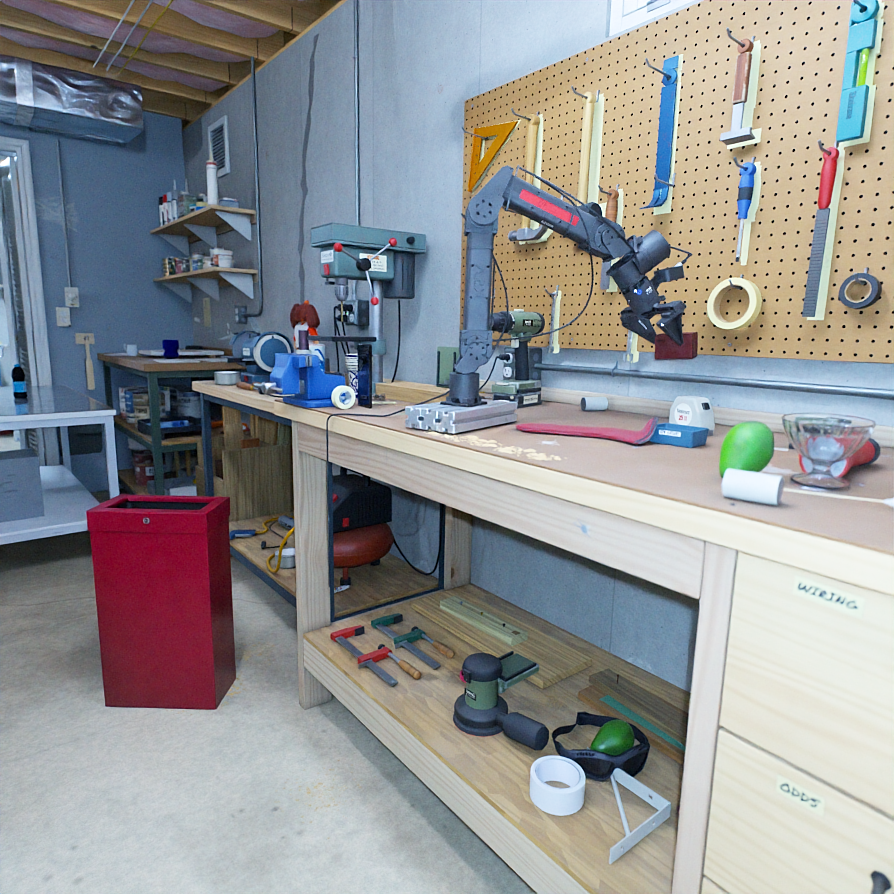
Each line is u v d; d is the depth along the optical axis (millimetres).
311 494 1721
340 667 1602
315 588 1775
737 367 1352
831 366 1208
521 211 1218
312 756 1624
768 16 1213
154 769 1565
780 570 700
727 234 1317
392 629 1805
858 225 1129
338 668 1611
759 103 1242
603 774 1207
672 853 1047
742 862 771
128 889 1232
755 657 733
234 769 1570
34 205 3664
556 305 1704
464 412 1184
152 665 1786
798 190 1201
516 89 1742
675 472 895
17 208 3673
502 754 1283
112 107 3433
